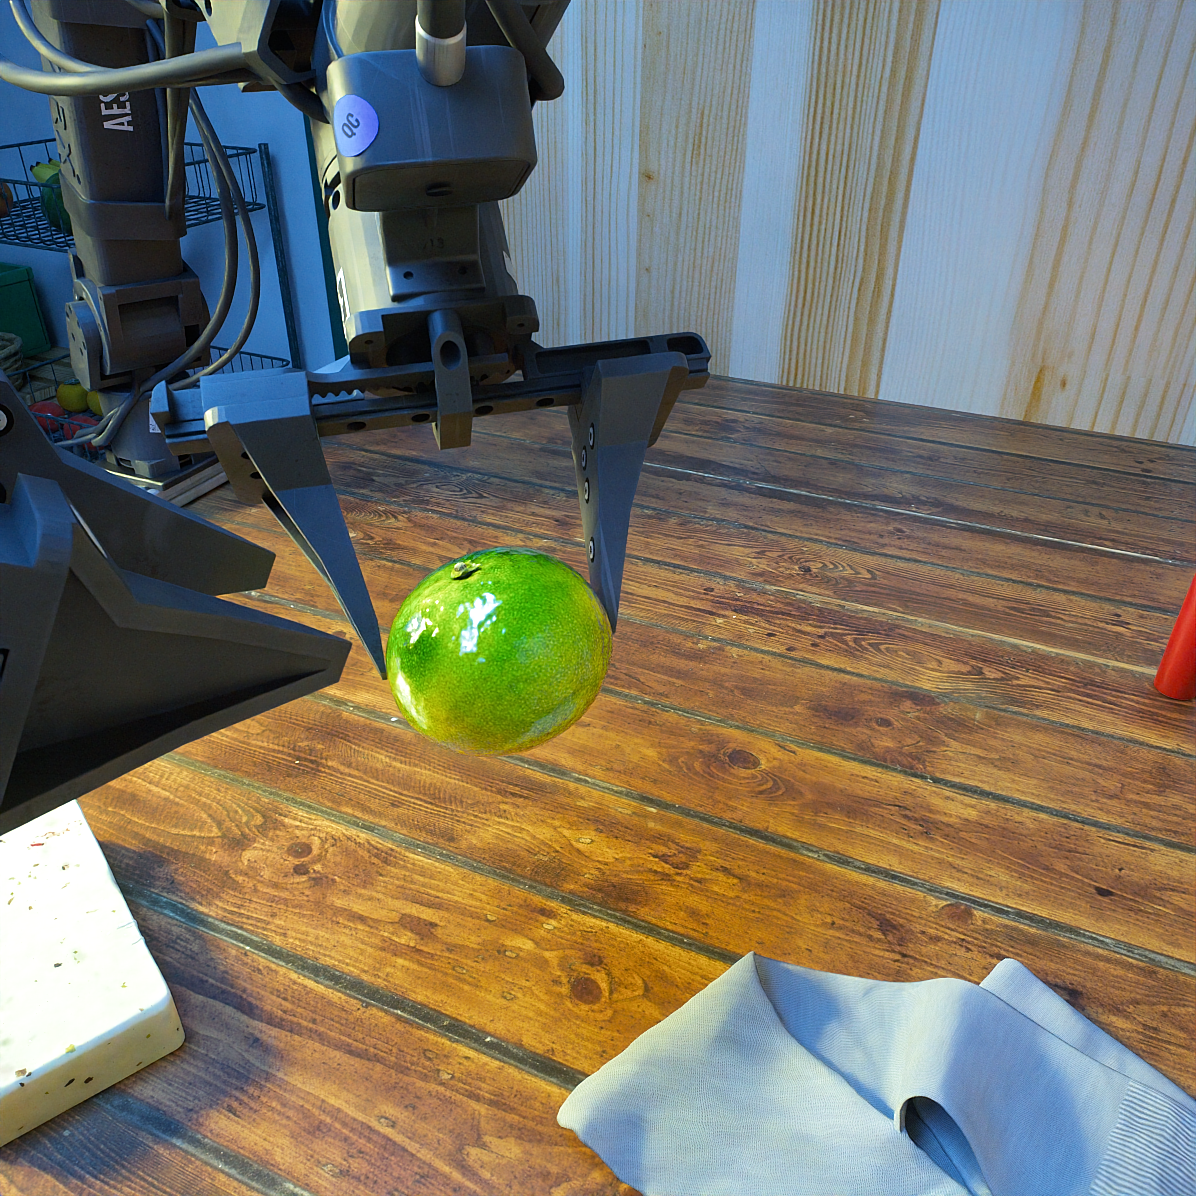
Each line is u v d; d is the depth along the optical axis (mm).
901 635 587
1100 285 801
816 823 456
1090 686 546
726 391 931
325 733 508
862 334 895
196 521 261
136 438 693
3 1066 327
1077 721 520
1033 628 595
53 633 187
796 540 686
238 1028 366
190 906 414
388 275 298
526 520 708
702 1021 352
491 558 284
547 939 401
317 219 1637
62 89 344
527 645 266
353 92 230
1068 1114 332
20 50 1741
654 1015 372
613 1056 357
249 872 429
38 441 238
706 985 383
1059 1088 341
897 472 781
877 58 789
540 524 703
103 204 580
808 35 801
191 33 405
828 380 928
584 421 329
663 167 897
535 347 326
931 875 430
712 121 862
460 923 407
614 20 855
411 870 431
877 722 519
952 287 846
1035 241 805
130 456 701
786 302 909
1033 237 804
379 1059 356
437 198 271
